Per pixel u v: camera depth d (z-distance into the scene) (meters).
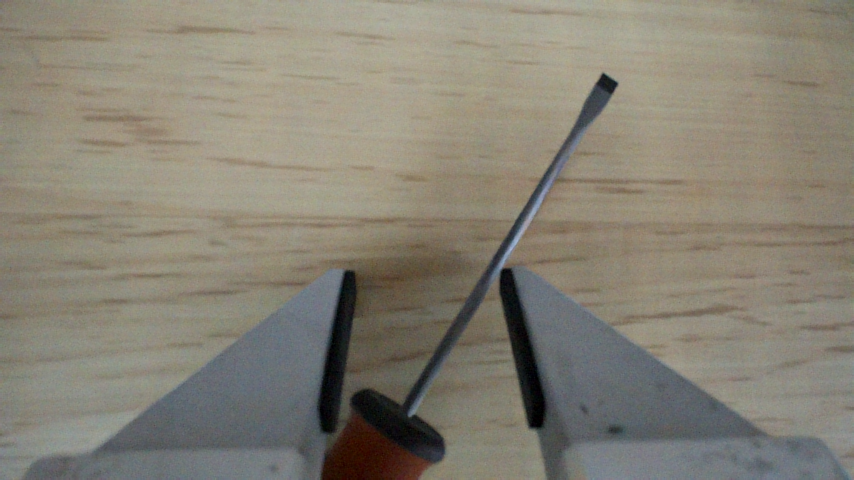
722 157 0.121
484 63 0.116
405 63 0.114
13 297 0.099
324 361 0.079
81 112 0.104
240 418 0.067
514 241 0.098
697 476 0.057
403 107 0.112
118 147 0.104
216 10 0.110
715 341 0.116
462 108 0.114
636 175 0.118
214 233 0.105
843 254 0.122
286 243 0.106
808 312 0.119
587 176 0.116
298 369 0.075
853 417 0.118
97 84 0.105
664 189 0.118
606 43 0.120
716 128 0.121
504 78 0.116
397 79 0.113
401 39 0.114
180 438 0.065
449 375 0.108
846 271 0.122
